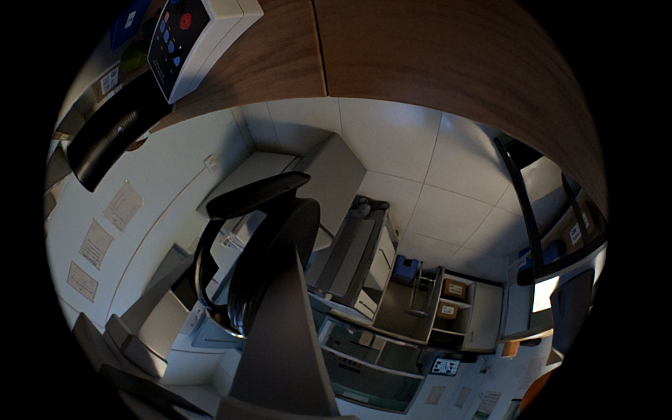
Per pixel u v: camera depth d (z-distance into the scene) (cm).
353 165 114.4
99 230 41.7
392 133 94.3
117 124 9.2
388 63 7.2
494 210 89.1
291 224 6.9
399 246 179.6
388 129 93.6
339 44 7.3
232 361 162.3
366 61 7.6
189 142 98.4
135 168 64.5
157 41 5.0
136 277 70.4
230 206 5.5
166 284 5.1
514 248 95.4
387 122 90.5
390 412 99.8
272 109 117.8
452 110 7.4
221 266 156.2
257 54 9.3
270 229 6.1
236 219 104.8
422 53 5.8
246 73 11.0
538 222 65.7
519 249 92.0
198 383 112.5
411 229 150.1
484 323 110.0
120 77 13.7
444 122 72.9
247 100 13.4
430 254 164.1
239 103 14.0
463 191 95.6
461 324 131.2
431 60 5.9
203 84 13.3
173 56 6.0
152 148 72.7
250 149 155.7
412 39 5.5
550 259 46.7
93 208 36.5
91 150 6.1
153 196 82.1
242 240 102.1
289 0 5.3
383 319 187.6
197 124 99.1
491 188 80.9
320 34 7.1
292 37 7.7
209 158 116.6
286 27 7.1
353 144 113.5
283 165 135.2
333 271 103.9
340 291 93.0
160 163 81.8
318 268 113.1
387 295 207.3
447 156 86.0
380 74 7.9
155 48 5.7
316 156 95.3
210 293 117.5
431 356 145.9
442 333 121.6
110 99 6.7
